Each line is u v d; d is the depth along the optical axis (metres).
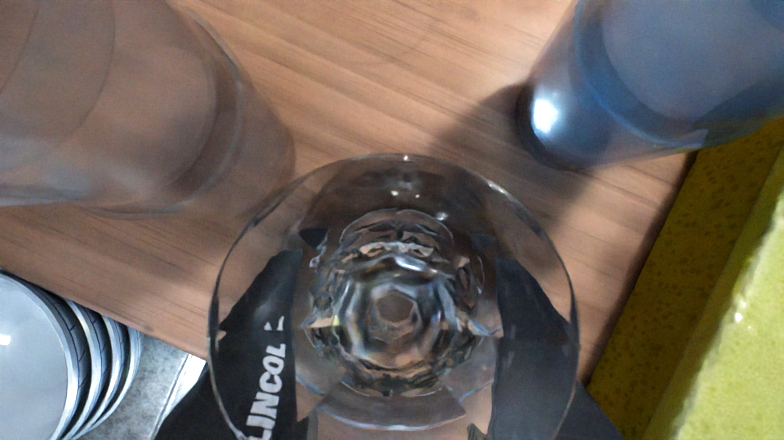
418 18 0.222
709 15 0.219
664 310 0.188
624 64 0.220
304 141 0.224
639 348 0.193
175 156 0.225
